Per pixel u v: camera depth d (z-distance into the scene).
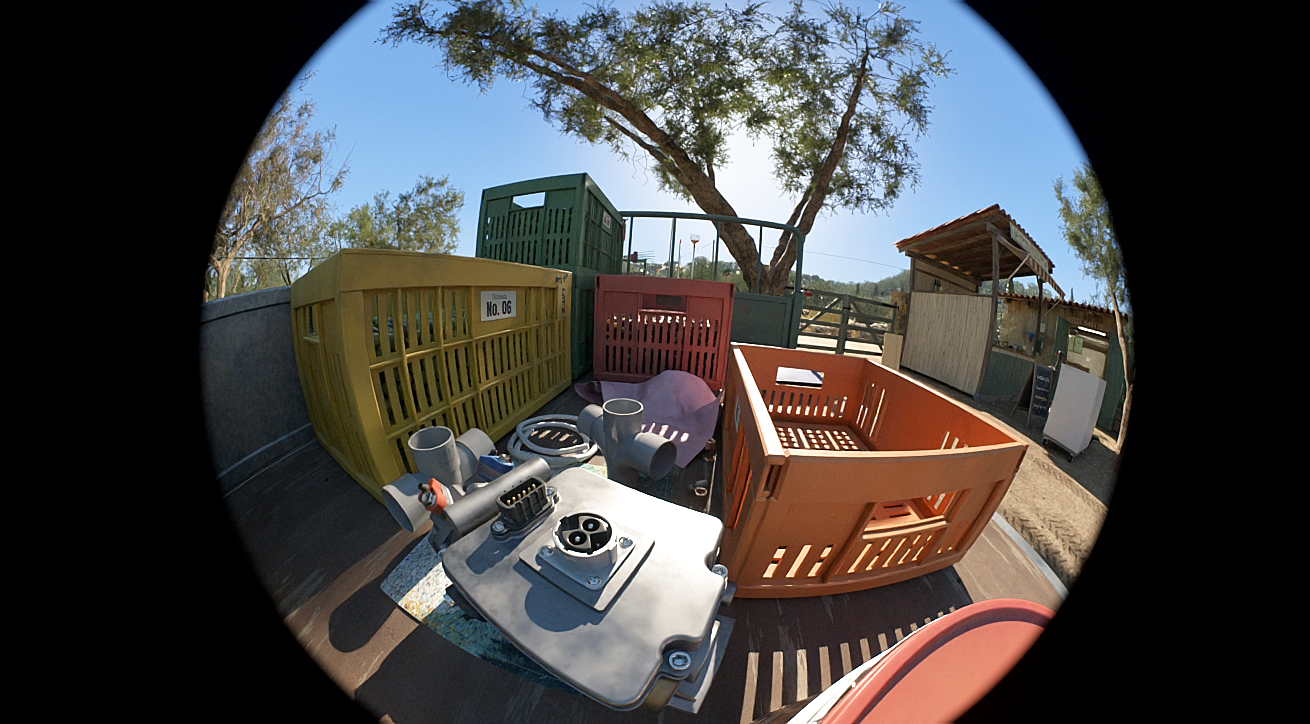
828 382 0.486
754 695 0.078
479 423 0.342
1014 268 2.250
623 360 0.722
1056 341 1.674
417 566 0.134
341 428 0.165
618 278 0.664
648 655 0.054
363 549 0.112
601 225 0.800
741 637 0.133
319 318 0.133
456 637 0.087
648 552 0.104
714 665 0.078
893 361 1.864
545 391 0.540
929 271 3.869
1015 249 1.502
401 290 0.188
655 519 0.126
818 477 0.131
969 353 2.521
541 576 0.081
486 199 0.615
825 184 2.530
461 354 0.301
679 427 0.505
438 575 0.137
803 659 0.101
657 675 0.055
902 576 0.137
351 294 0.126
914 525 0.134
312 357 0.157
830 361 0.476
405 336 0.215
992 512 0.106
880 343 4.458
